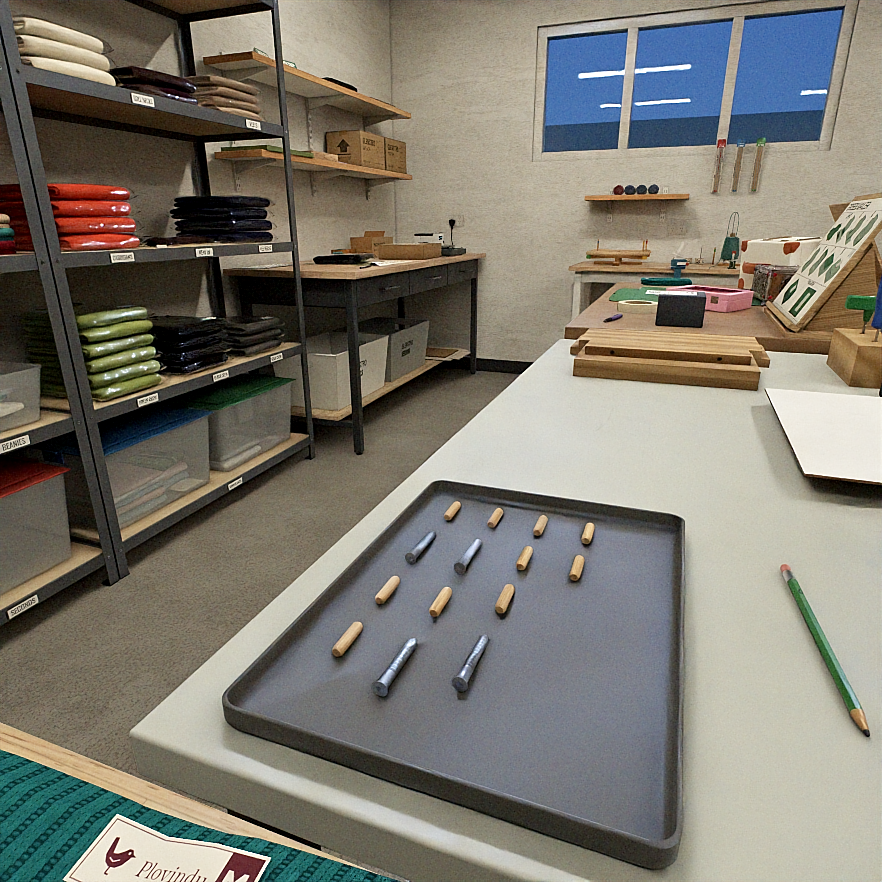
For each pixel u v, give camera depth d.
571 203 4.170
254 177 3.104
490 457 0.720
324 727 0.331
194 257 2.132
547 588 0.456
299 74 2.900
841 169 3.578
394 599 0.443
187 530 2.319
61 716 1.442
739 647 0.396
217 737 0.328
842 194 3.616
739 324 1.524
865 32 3.343
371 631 0.409
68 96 1.842
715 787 0.298
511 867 0.261
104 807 0.179
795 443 0.689
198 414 2.343
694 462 0.702
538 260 4.374
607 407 0.913
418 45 4.190
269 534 2.286
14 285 2.047
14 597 1.697
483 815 0.284
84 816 0.174
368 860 0.292
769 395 0.880
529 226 4.319
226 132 2.583
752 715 0.341
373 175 3.883
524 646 0.394
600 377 1.084
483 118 4.194
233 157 2.776
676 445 0.756
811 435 0.714
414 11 4.129
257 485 2.716
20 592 1.720
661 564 0.487
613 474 0.670
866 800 0.291
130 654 1.650
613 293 2.181
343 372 3.113
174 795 0.228
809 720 0.338
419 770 0.288
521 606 0.435
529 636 0.403
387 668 0.364
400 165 4.055
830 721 0.337
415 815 0.285
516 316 4.566
